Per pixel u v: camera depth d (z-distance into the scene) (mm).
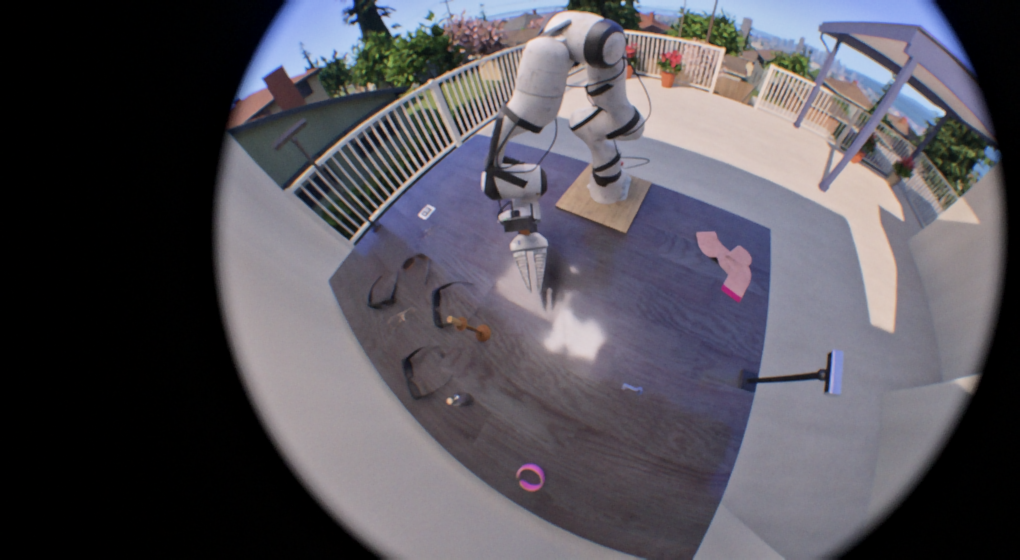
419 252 782
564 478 397
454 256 781
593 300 710
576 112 660
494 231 857
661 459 432
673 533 294
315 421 183
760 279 756
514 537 261
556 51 336
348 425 262
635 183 1014
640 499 364
